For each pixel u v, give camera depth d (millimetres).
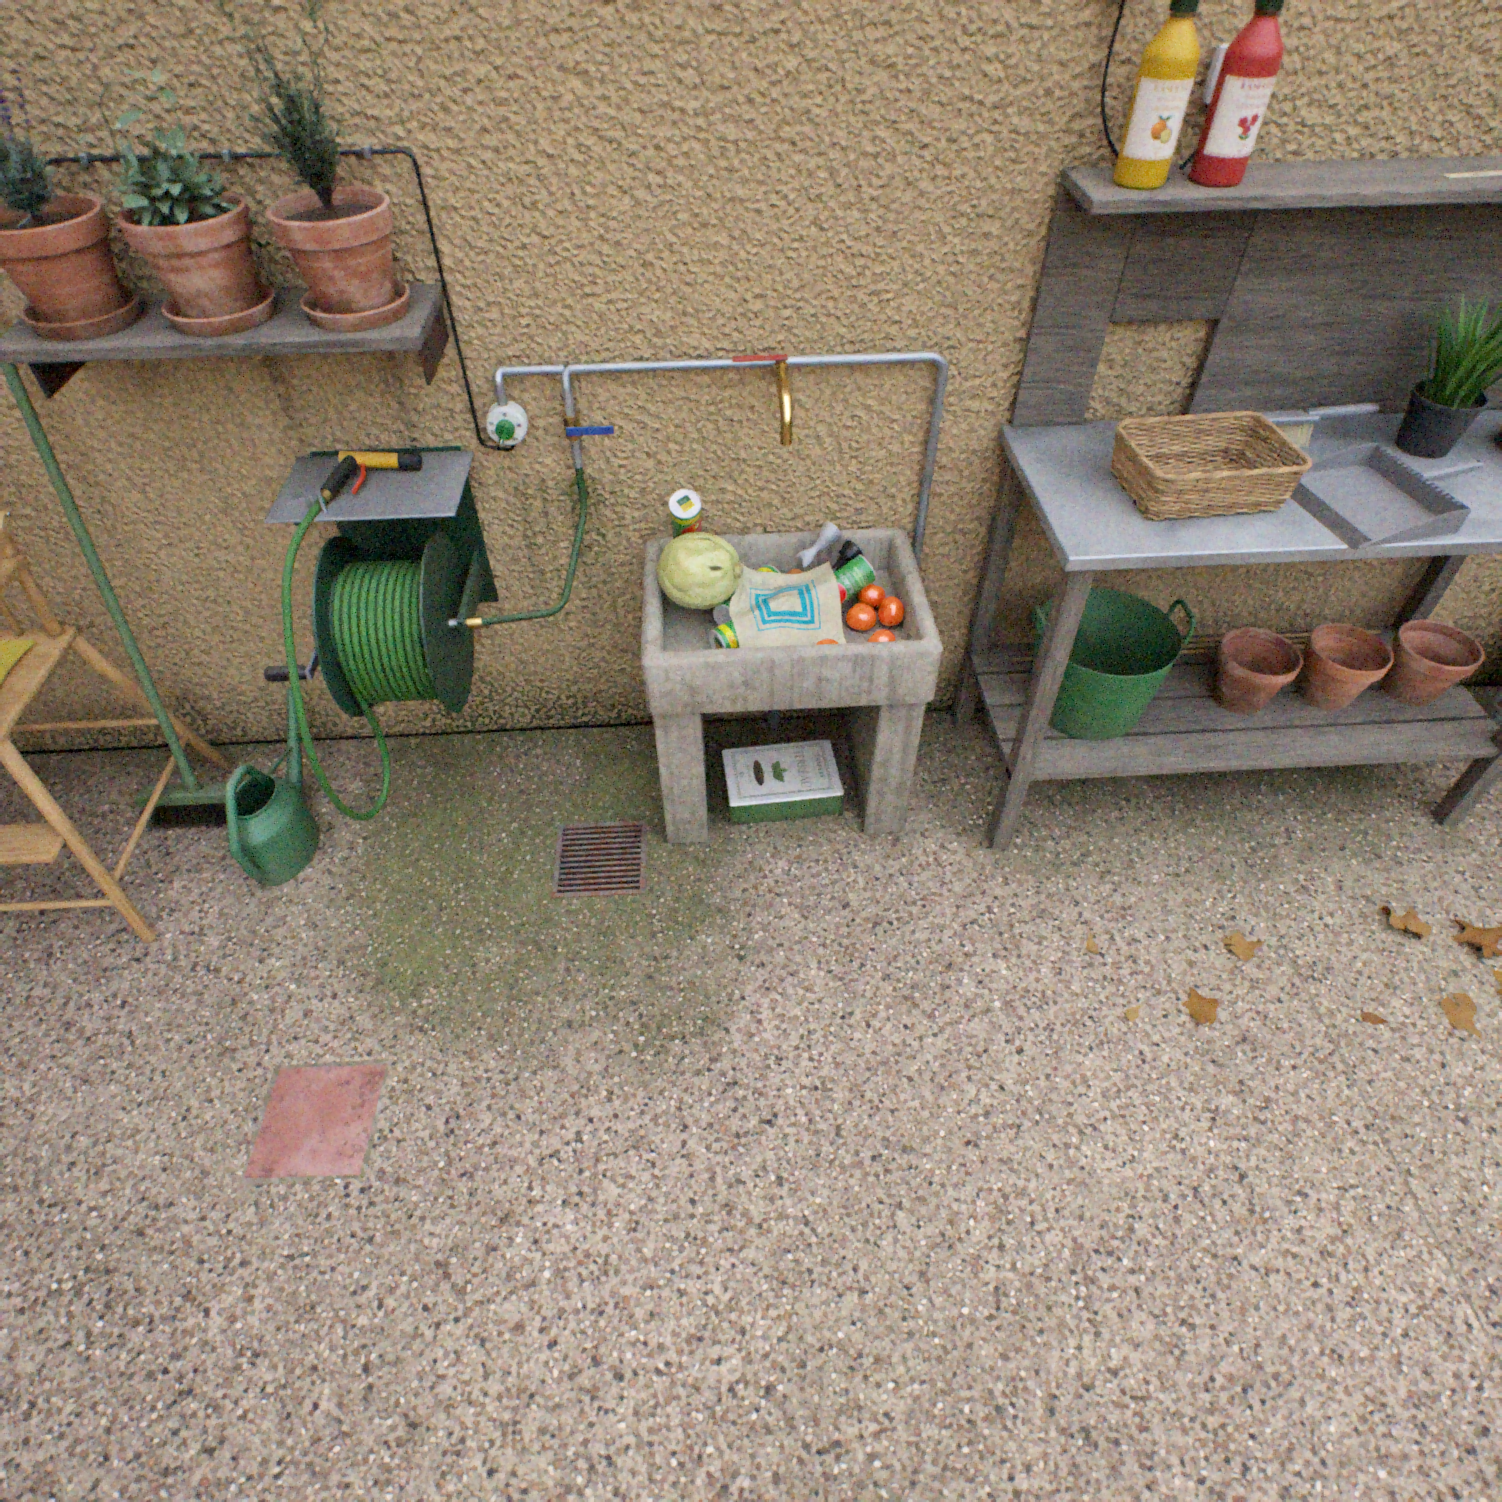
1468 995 1979
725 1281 1617
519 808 2362
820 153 1605
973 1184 1724
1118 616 2200
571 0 1440
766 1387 1510
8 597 2159
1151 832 2290
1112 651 2254
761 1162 1755
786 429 1737
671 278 1734
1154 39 1423
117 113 1506
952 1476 1429
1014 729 2171
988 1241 1657
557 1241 1664
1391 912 2089
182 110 1507
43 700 2381
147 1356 1548
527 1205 1706
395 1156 1769
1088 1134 1785
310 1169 1753
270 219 1460
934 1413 1484
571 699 2484
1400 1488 1415
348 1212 1701
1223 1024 1939
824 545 2078
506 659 2369
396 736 2727
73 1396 1511
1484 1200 1697
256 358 1798
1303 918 2115
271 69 1364
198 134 1532
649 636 1871
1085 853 2247
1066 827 2303
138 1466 1447
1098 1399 1495
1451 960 2037
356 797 2392
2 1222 1694
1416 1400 1490
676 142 1582
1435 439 1821
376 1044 1925
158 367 1801
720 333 1813
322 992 2009
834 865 2230
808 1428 1473
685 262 1715
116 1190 1731
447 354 1815
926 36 1495
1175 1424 1472
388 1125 1810
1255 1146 1767
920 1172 1740
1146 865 2221
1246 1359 1531
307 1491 1424
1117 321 1809
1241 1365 1525
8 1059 1910
